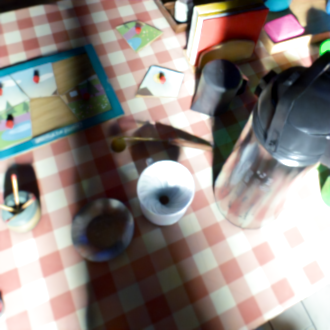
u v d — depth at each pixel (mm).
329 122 487
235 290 690
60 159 775
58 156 778
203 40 882
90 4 1029
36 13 982
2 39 918
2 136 771
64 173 760
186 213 756
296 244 756
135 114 862
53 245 682
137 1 1063
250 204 660
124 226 717
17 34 934
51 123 812
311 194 822
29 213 656
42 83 857
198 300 671
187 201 693
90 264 675
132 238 713
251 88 956
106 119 833
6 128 783
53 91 850
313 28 1108
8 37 925
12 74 858
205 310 664
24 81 852
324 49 961
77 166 773
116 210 730
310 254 749
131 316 640
